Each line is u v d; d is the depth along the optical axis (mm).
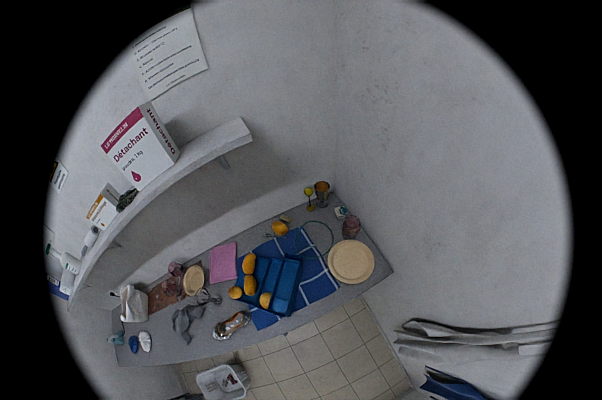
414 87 202
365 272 705
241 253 815
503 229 163
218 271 761
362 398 935
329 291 683
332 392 1013
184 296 704
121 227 229
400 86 232
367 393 958
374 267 717
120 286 562
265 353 1264
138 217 423
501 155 112
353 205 847
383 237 704
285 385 1081
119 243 411
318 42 237
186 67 159
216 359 1208
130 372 417
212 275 751
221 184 582
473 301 284
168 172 268
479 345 211
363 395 953
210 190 574
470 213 248
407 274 620
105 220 215
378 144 449
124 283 577
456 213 292
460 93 117
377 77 264
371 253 731
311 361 1206
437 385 439
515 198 114
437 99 176
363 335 1287
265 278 683
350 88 379
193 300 693
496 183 151
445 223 342
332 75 371
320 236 825
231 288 668
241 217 799
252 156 554
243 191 674
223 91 293
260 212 841
